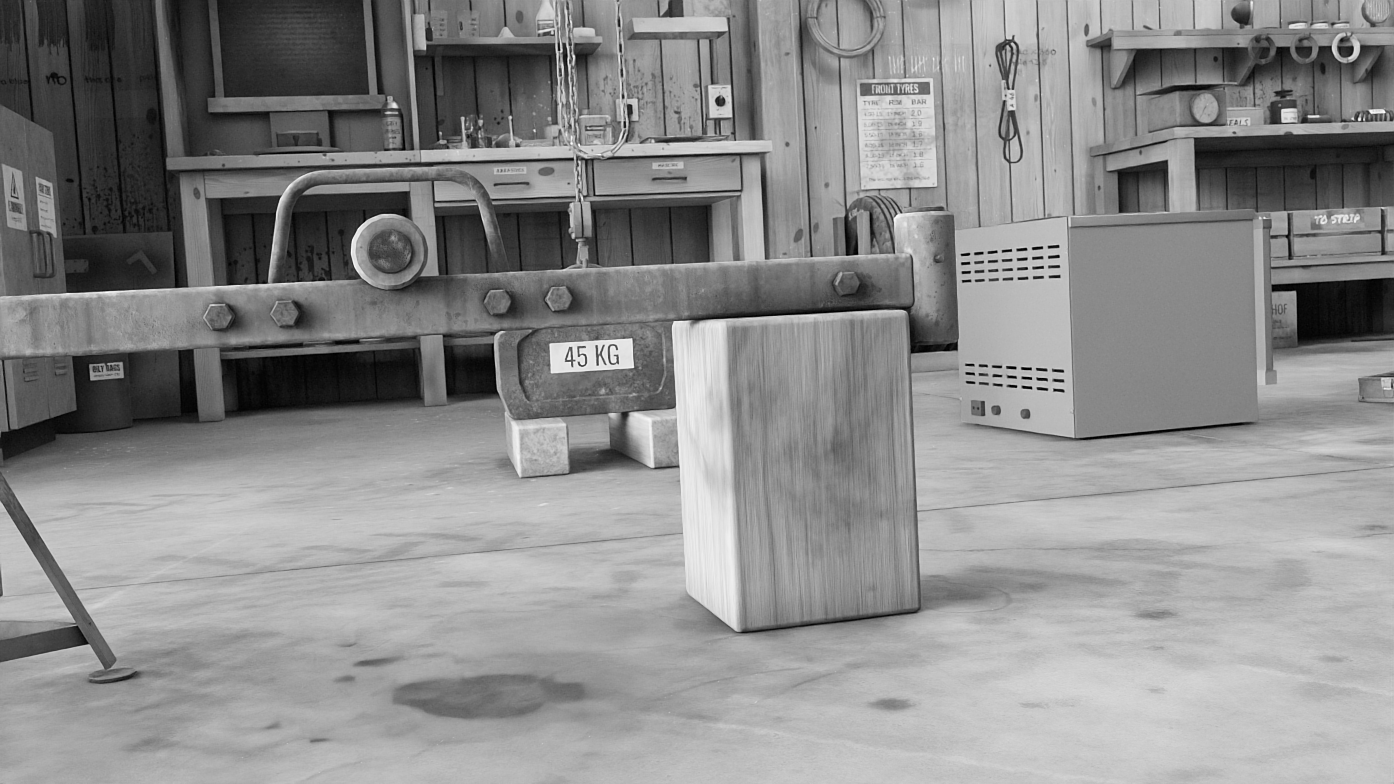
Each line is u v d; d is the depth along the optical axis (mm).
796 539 1357
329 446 3479
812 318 1350
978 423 3111
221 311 1286
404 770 1005
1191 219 2801
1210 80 5925
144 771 1034
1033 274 2848
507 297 1345
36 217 3835
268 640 1431
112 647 1437
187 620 1547
